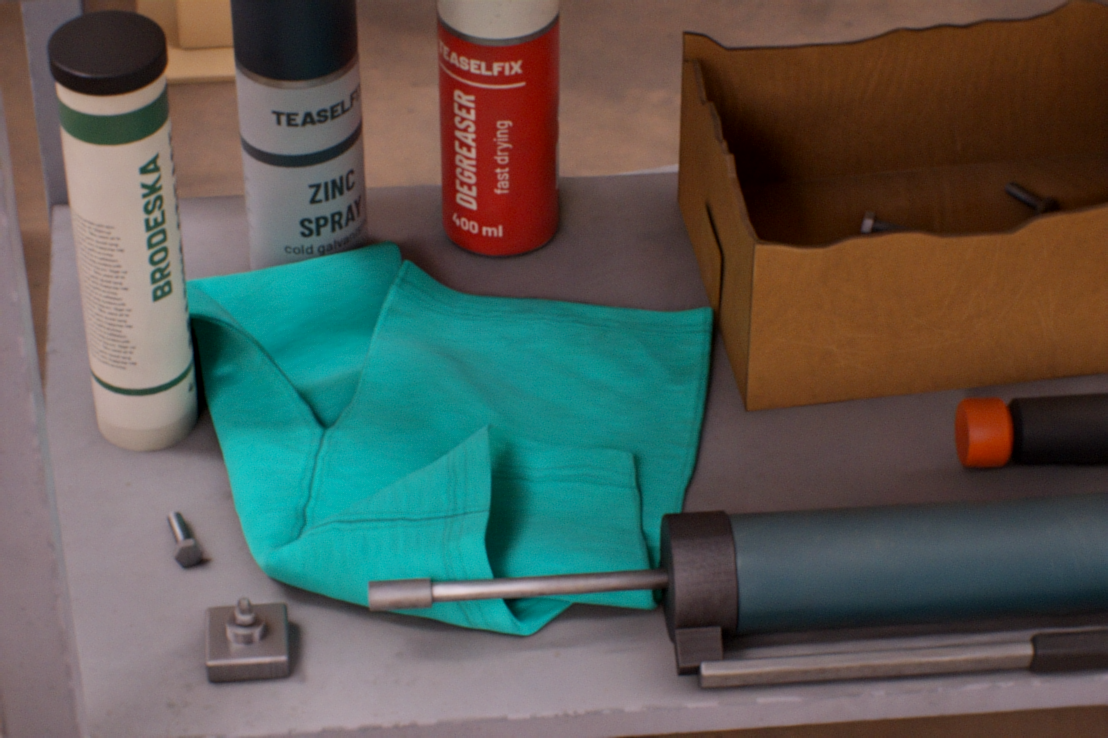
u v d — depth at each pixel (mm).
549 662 1509
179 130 2362
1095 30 1759
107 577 1555
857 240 1588
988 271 1618
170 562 1563
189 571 1558
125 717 1481
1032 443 1586
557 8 1671
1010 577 1492
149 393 1603
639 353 1681
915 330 1636
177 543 1556
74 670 1400
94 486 1607
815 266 1596
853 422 1645
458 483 1546
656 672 1504
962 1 2497
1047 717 1893
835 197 1784
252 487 1573
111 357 1589
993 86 1773
